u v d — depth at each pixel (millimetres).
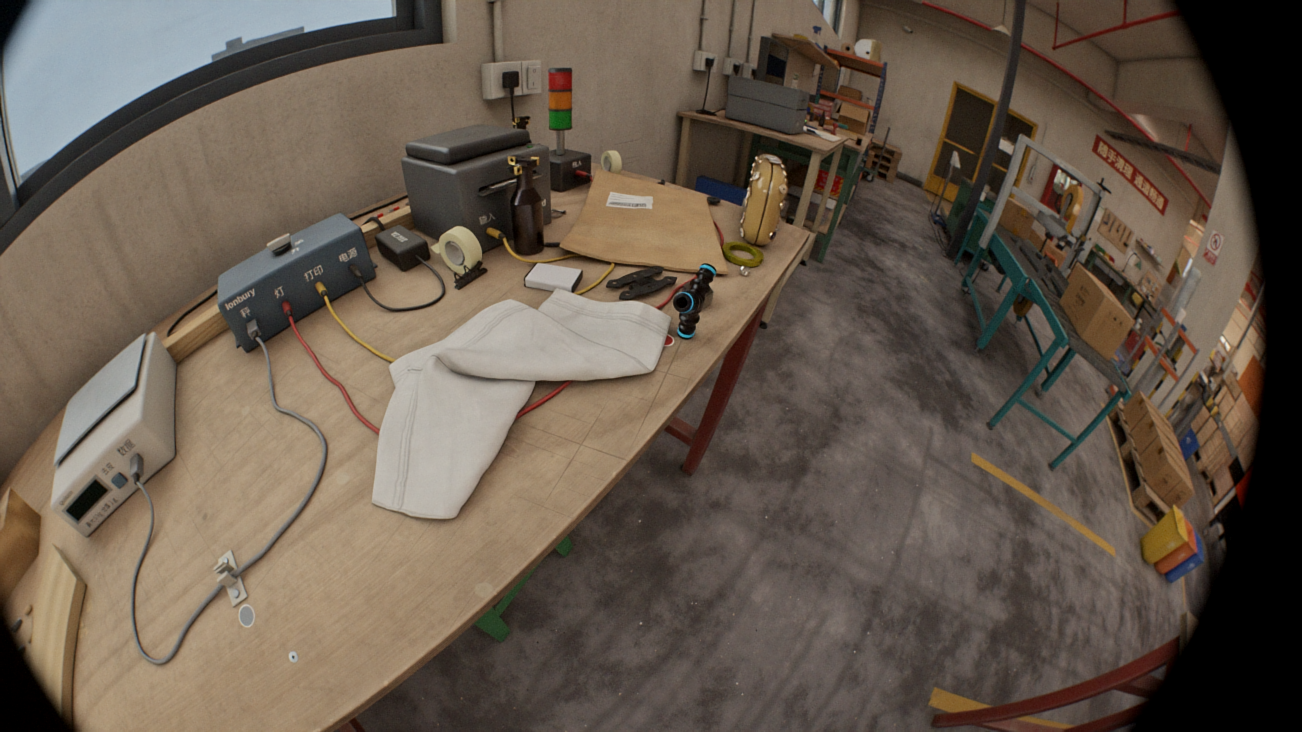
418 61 563
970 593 626
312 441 244
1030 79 2313
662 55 1103
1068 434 777
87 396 139
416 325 359
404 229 468
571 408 290
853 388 1353
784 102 1112
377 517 207
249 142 392
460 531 208
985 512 832
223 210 403
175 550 134
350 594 162
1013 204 1600
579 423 279
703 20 1143
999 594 575
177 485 176
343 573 172
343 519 200
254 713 75
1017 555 652
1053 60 1523
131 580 89
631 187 639
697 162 1676
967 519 834
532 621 741
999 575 628
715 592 803
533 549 204
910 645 572
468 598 175
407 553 191
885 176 4889
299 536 183
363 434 256
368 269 411
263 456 224
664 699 589
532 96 824
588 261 461
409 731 461
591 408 290
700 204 613
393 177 661
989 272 2495
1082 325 693
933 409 1244
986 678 372
